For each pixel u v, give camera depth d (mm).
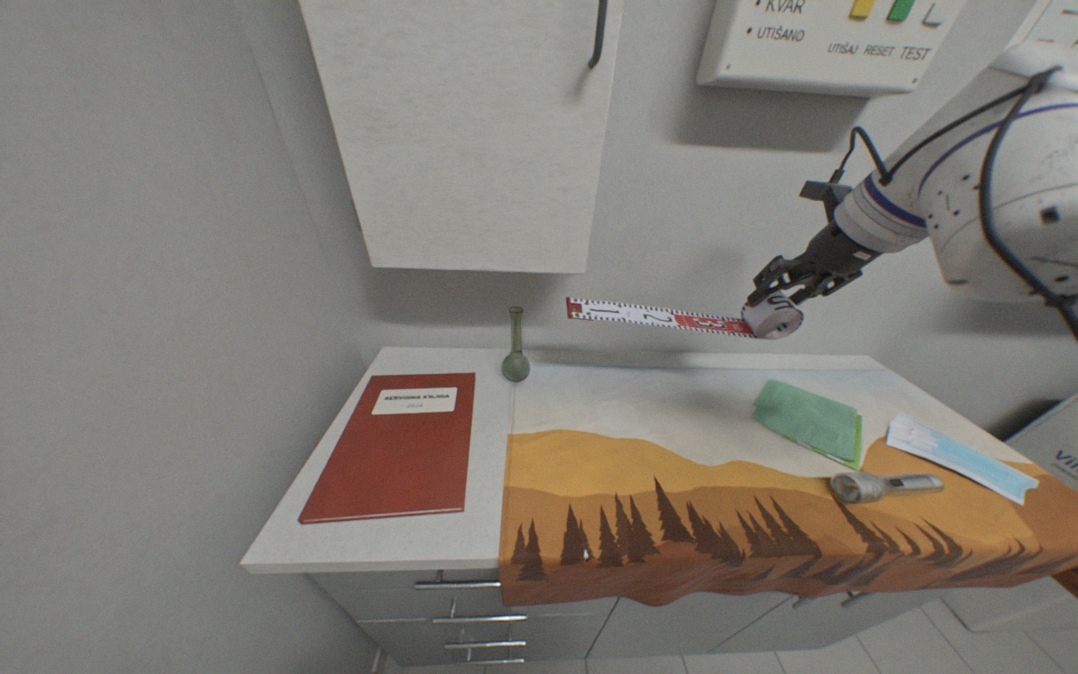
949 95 509
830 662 973
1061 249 222
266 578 491
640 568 411
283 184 511
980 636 1044
